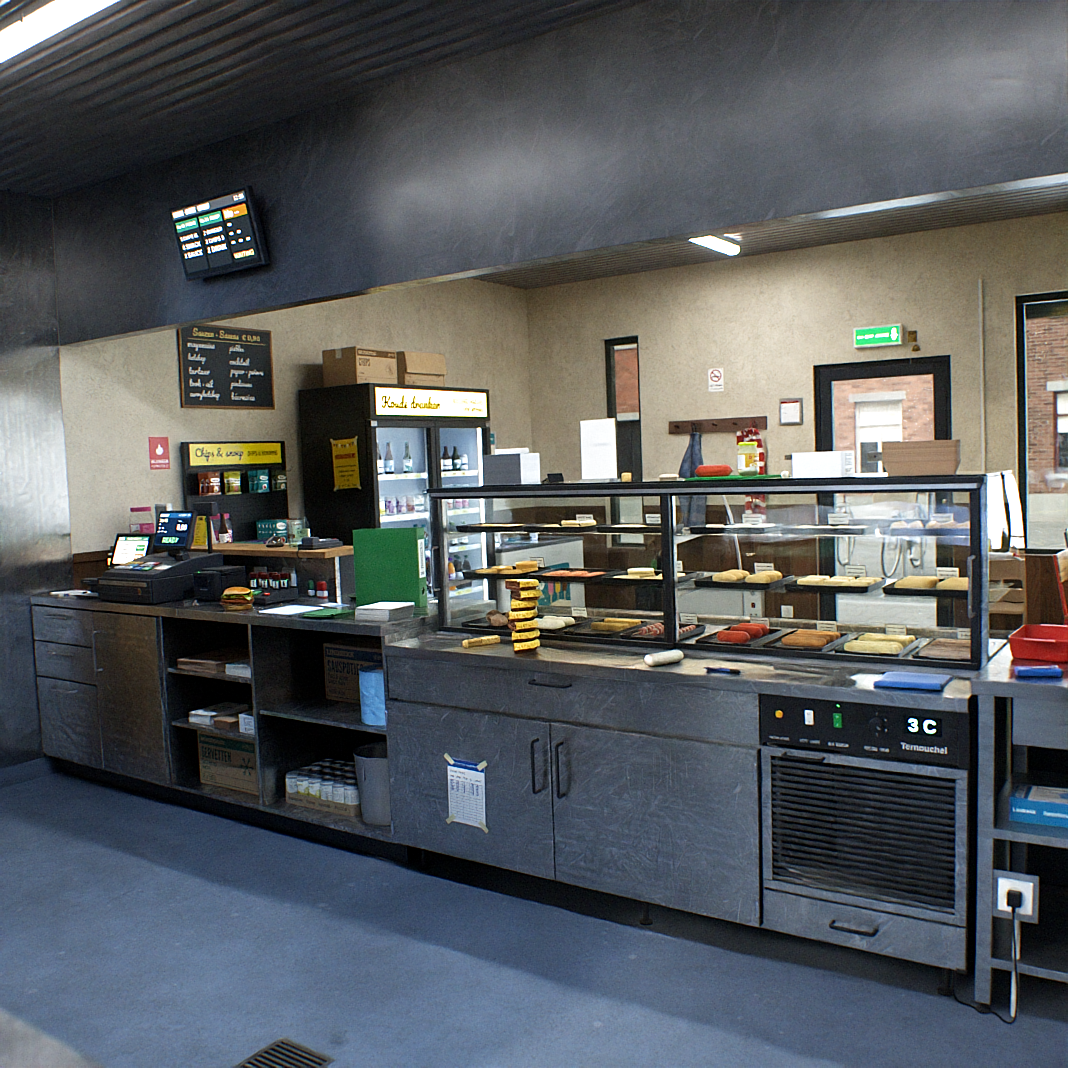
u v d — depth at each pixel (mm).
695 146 3144
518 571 3897
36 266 5083
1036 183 2670
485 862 3514
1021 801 2608
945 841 2733
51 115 3970
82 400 5306
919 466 3003
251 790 4369
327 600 4479
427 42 3453
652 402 8037
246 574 4942
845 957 2975
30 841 4181
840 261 7115
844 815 2807
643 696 3131
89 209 4962
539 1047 2580
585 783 3255
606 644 3520
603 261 7503
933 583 3127
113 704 4720
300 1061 2554
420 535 4154
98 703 4796
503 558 7313
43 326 5120
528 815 3393
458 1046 2597
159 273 4681
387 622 3779
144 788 4770
